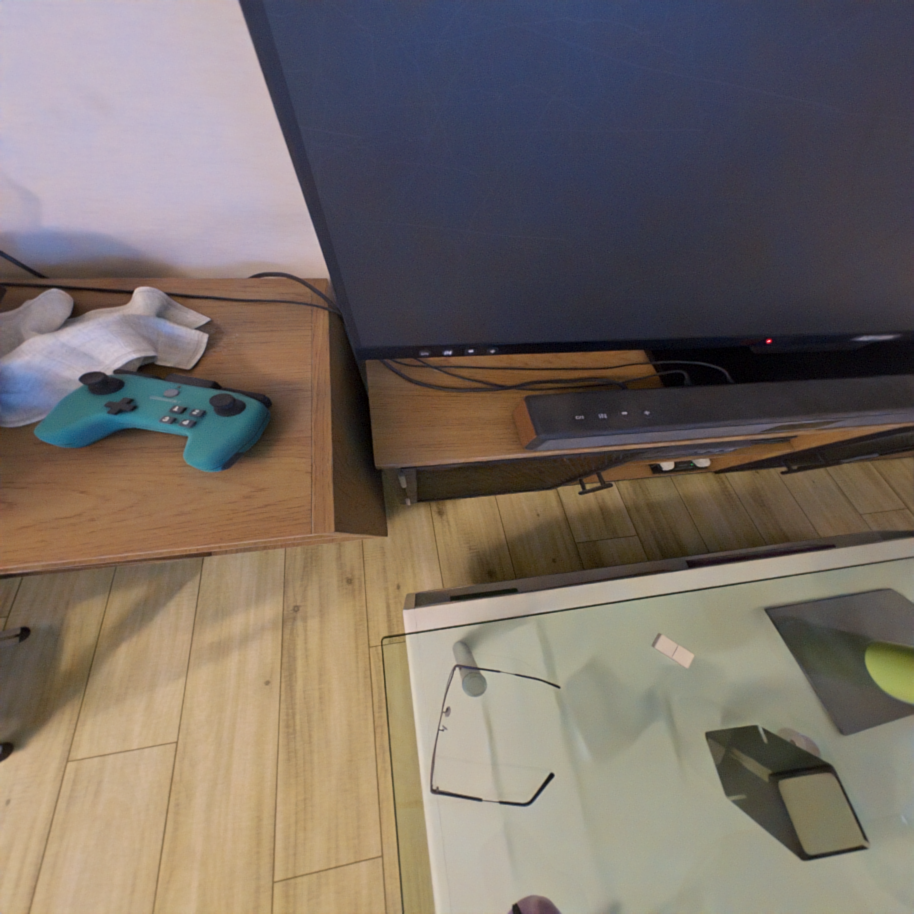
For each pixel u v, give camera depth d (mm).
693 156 171
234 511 255
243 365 318
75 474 257
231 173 303
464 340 310
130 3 206
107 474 259
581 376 428
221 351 323
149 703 647
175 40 223
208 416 255
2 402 275
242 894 548
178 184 307
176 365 308
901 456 998
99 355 272
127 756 610
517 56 128
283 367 321
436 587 791
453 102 139
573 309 283
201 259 385
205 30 220
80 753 606
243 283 368
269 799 602
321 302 366
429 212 185
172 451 272
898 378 399
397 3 112
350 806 607
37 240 343
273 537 249
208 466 239
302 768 625
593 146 161
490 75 132
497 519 881
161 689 658
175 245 365
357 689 687
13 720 618
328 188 167
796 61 138
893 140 174
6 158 275
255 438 267
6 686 639
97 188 303
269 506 259
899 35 134
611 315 297
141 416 249
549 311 282
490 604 534
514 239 208
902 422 443
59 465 259
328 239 194
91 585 728
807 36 131
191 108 257
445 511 878
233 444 248
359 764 634
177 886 546
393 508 869
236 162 295
